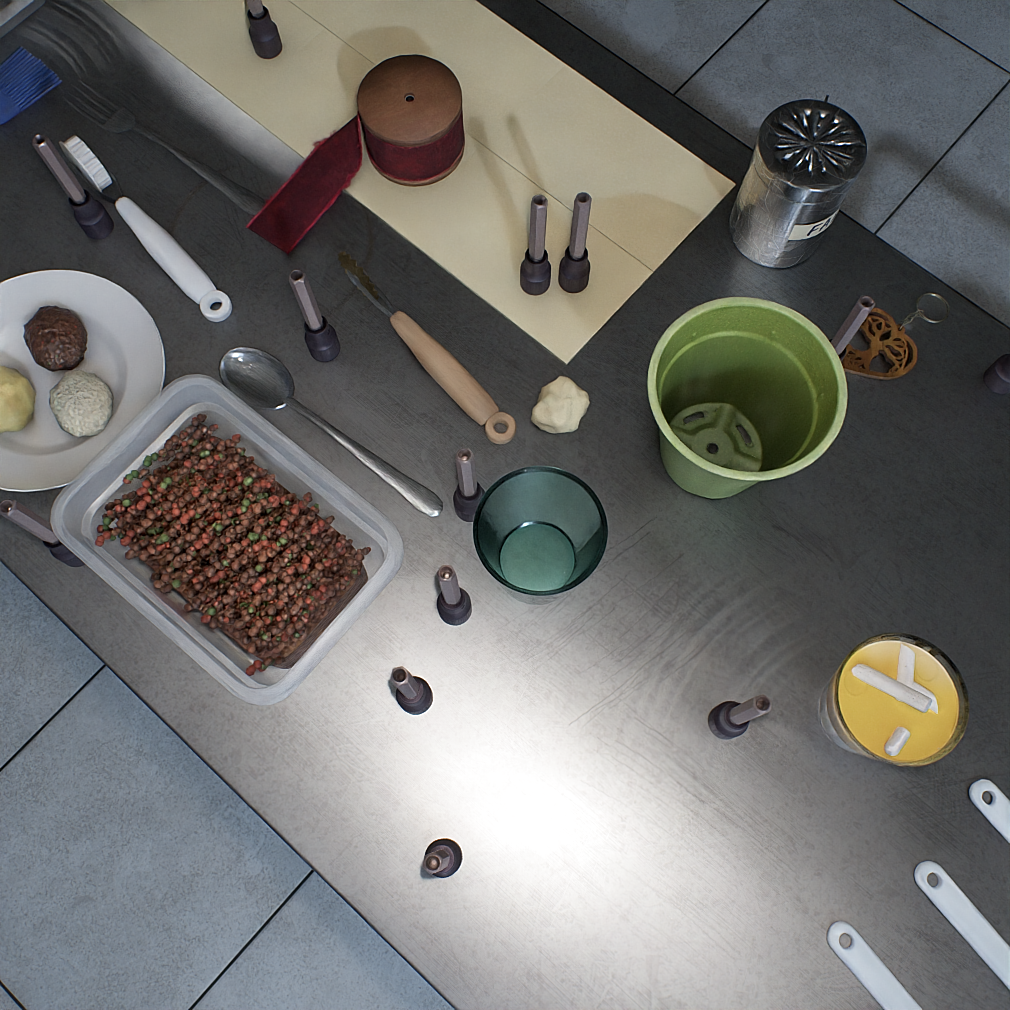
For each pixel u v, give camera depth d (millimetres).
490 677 654
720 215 757
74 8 819
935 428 704
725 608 666
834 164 655
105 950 1417
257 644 598
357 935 1421
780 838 623
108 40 809
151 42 808
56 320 706
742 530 683
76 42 809
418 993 1398
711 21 1901
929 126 1826
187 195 765
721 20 1901
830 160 656
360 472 697
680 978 599
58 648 1547
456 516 686
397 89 726
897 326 719
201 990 1401
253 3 752
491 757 638
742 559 676
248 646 598
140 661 658
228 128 783
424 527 685
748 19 1902
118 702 1522
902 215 1770
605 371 718
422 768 637
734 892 613
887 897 612
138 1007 1395
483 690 651
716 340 637
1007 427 704
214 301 733
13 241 754
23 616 1563
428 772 636
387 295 738
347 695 651
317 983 1403
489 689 651
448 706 648
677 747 639
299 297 644
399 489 688
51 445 699
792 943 604
